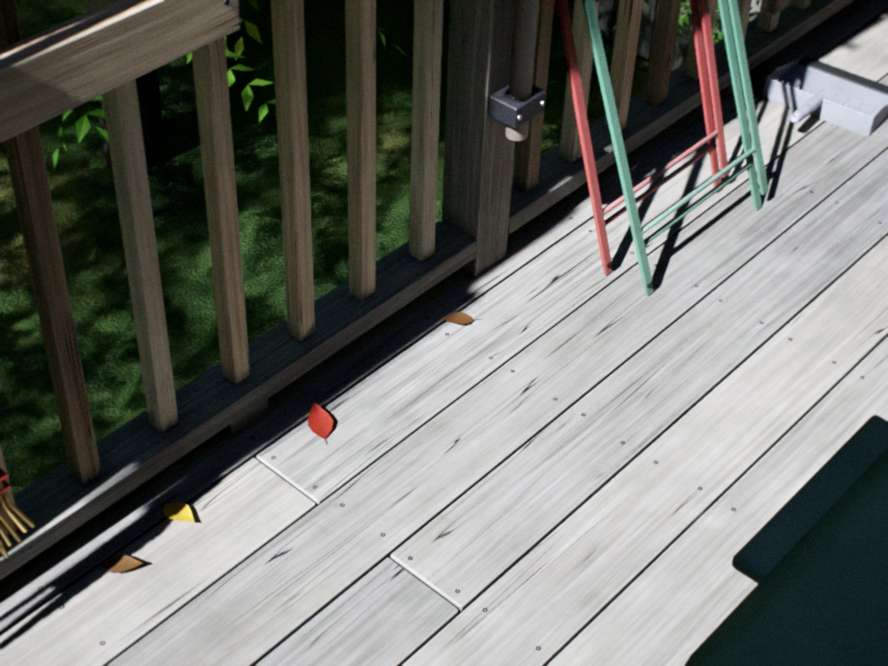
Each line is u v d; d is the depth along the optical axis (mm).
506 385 2396
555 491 2222
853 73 3176
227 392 2244
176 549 2114
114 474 2108
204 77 1893
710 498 2223
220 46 1876
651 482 2244
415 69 2265
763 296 2591
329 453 2268
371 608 2045
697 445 2307
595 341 2486
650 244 2696
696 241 2706
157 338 2057
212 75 1890
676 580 2099
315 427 2300
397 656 1985
